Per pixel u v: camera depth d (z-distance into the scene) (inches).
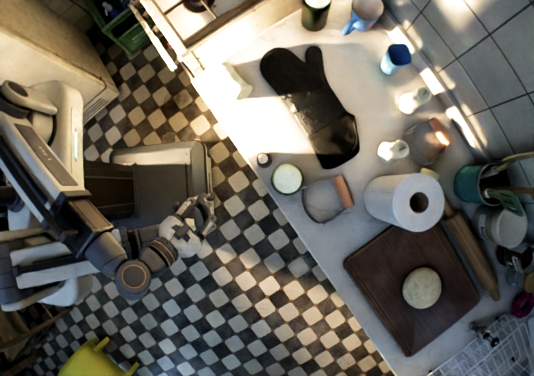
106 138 70.85
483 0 17.80
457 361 31.68
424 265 31.42
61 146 26.12
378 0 28.50
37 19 43.89
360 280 32.01
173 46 35.27
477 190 26.82
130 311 70.38
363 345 66.45
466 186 28.82
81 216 19.27
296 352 67.54
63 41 51.28
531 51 16.48
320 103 32.18
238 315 68.50
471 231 29.93
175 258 22.18
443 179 32.06
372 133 32.66
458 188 30.55
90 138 71.18
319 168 33.06
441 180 32.08
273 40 33.42
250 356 68.29
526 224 26.38
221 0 34.86
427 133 32.20
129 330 70.43
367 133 32.70
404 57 29.84
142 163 59.49
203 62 40.04
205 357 69.05
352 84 32.81
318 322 67.23
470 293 31.02
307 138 33.15
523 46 16.97
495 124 25.70
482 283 30.07
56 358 72.30
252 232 68.32
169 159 59.09
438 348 31.92
